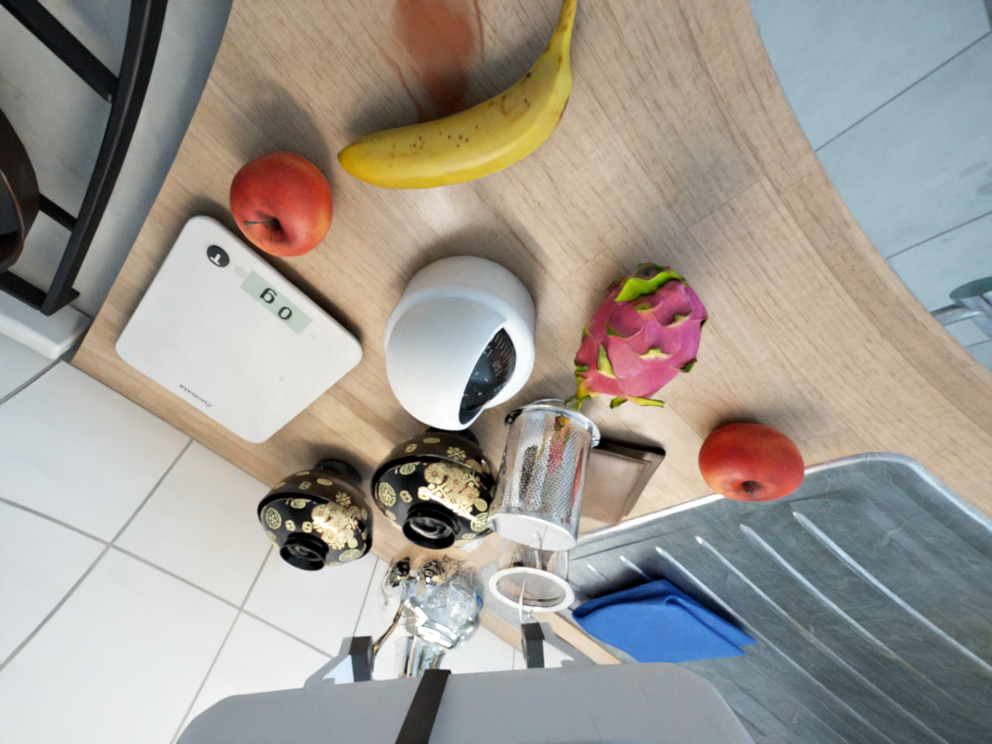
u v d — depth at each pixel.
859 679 0.685
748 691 0.787
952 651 0.609
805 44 1.008
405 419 0.536
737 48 0.293
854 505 0.497
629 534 0.587
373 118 0.344
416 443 0.466
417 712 0.185
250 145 0.374
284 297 0.436
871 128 1.070
